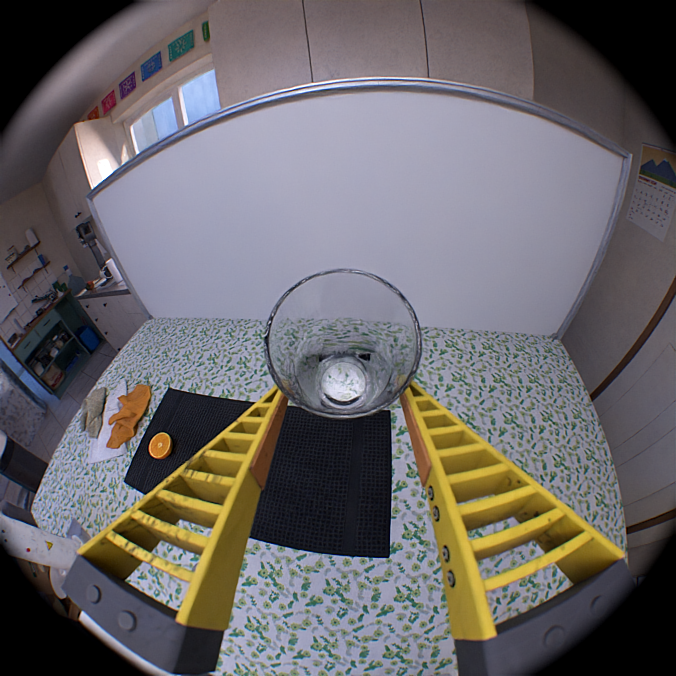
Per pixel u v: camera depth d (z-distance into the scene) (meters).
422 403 0.080
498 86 0.352
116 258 0.700
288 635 0.184
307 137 0.394
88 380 1.720
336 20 0.292
